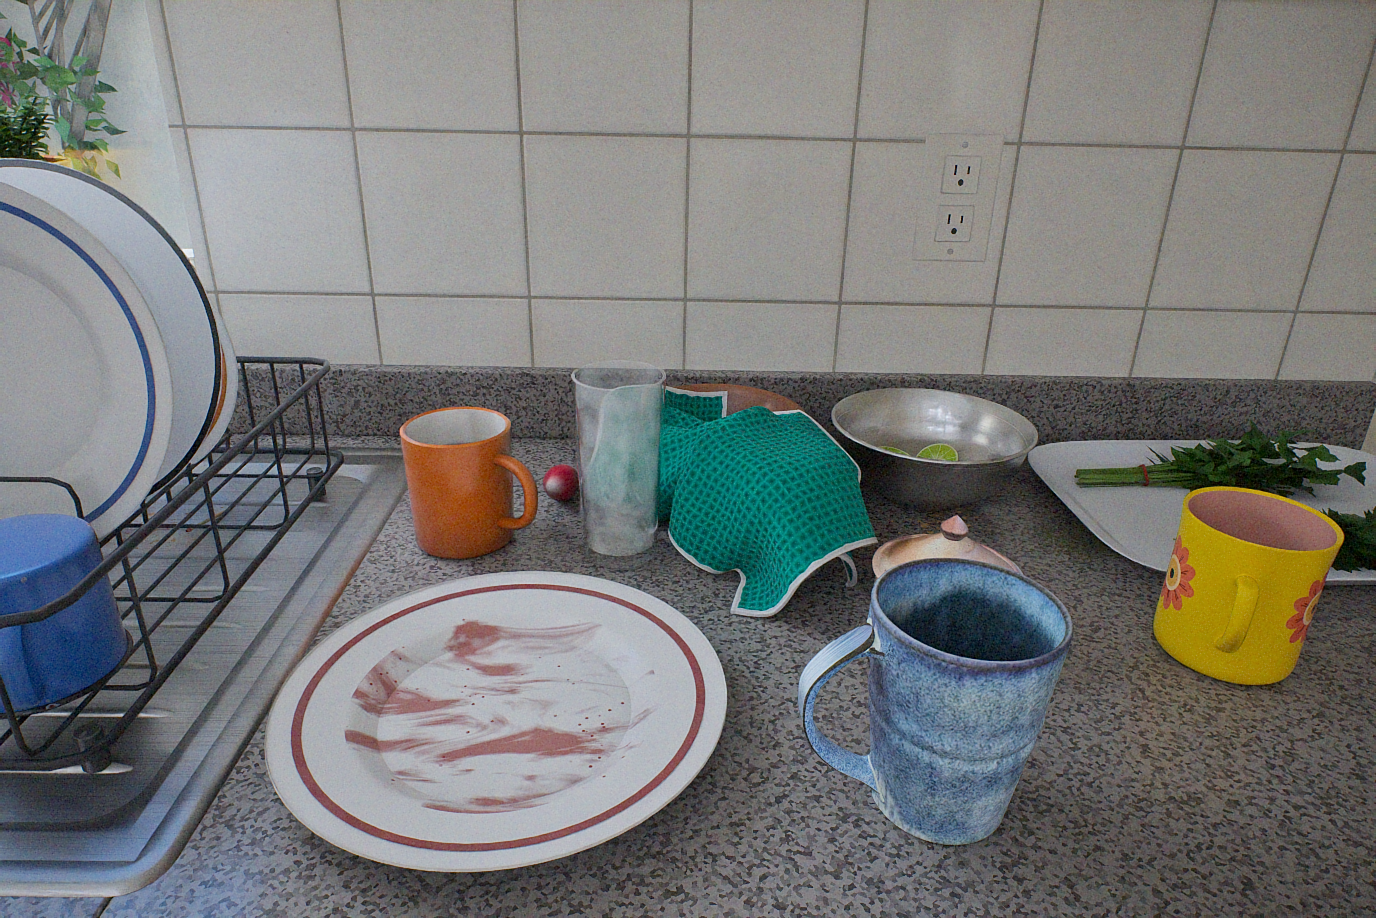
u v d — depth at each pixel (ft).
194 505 2.518
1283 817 1.529
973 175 2.692
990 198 2.728
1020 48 2.565
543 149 2.662
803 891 1.375
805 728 1.448
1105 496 2.638
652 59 2.566
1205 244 2.796
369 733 1.636
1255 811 1.541
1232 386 2.929
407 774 1.558
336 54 2.552
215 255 2.777
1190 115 2.642
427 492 2.175
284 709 1.631
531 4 2.506
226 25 2.518
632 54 2.561
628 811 1.431
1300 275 2.839
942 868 1.419
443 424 2.346
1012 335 2.909
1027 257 2.807
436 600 1.972
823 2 2.512
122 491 1.958
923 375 2.938
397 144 2.652
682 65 2.574
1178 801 1.559
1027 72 2.591
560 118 2.628
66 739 1.659
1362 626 2.064
